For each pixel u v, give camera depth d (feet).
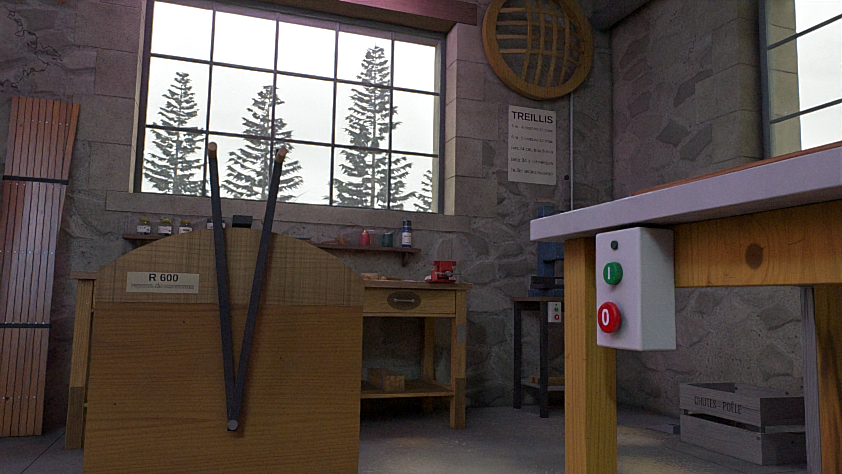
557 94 15.899
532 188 15.730
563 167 16.094
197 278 6.178
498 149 15.507
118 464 5.800
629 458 10.075
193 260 6.182
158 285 6.053
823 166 1.538
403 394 11.876
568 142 16.215
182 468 5.978
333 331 6.583
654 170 15.023
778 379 11.471
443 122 15.862
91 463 5.728
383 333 14.094
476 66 15.501
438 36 16.036
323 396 6.486
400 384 12.194
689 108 14.016
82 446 10.124
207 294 6.197
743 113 12.637
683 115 14.185
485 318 14.970
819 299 3.328
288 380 6.383
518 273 15.378
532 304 15.062
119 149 12.597
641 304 2.173
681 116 14.245
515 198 15.541
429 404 13.963
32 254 11.458
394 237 14.389
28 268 11.382
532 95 15.686
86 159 12.387
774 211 1.856
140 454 5.869
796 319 11.186
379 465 9.331
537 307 15.100
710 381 13.009
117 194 12.503
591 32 16.779
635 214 2.214
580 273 2.724
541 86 16.095
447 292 12.367
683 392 11.502
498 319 15.083
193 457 6.019
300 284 6.512
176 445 5.979
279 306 6.420
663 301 2.204
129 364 5.907
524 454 10.198
